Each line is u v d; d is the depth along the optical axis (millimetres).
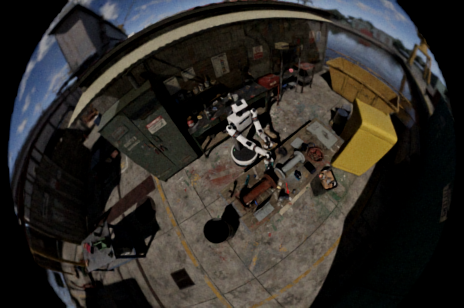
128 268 1839
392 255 643
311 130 1962
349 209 1858
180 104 2208
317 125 1990
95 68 933
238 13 1411
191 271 1830
